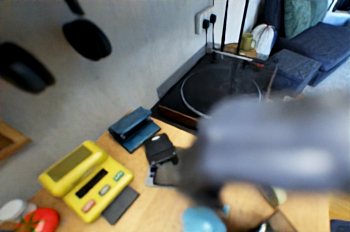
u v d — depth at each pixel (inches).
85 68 15.17
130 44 18.71
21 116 12.38
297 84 53.99
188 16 27.14
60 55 13.13
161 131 18.86
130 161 16.37
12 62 8.67
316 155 2.60
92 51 12.05
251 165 2.94
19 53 9.02
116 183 13.78
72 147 16.83
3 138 11.62
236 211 13.60
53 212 12.38
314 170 2.54
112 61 17.41
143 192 14.47
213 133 3.77
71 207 12.70
